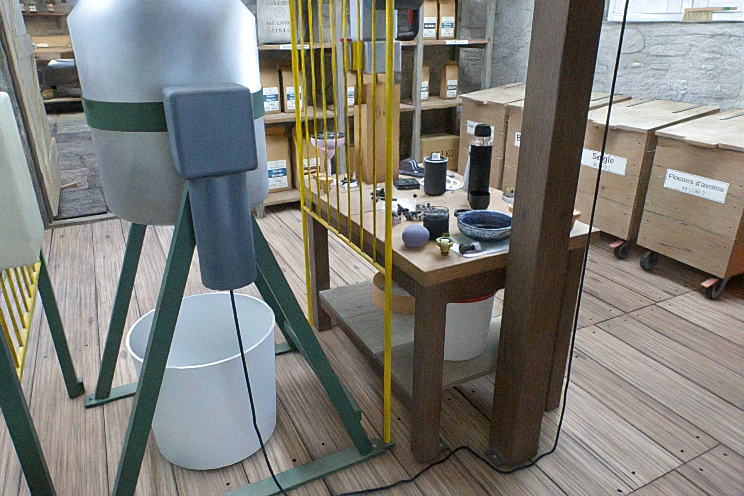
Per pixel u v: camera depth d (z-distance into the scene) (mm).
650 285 2503
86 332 2167
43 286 1623
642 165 2529
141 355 1544
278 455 1539
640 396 1766
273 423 1619
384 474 1470
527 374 1370
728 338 2082
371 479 1455
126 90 1076
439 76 4157
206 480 1456
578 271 1520
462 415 1689
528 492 1411
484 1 4108
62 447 1577
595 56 1097
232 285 1022
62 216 3493
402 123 4163
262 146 1299
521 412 1416
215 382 1368
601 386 1816
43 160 3317
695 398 1755
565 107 1109
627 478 1450
